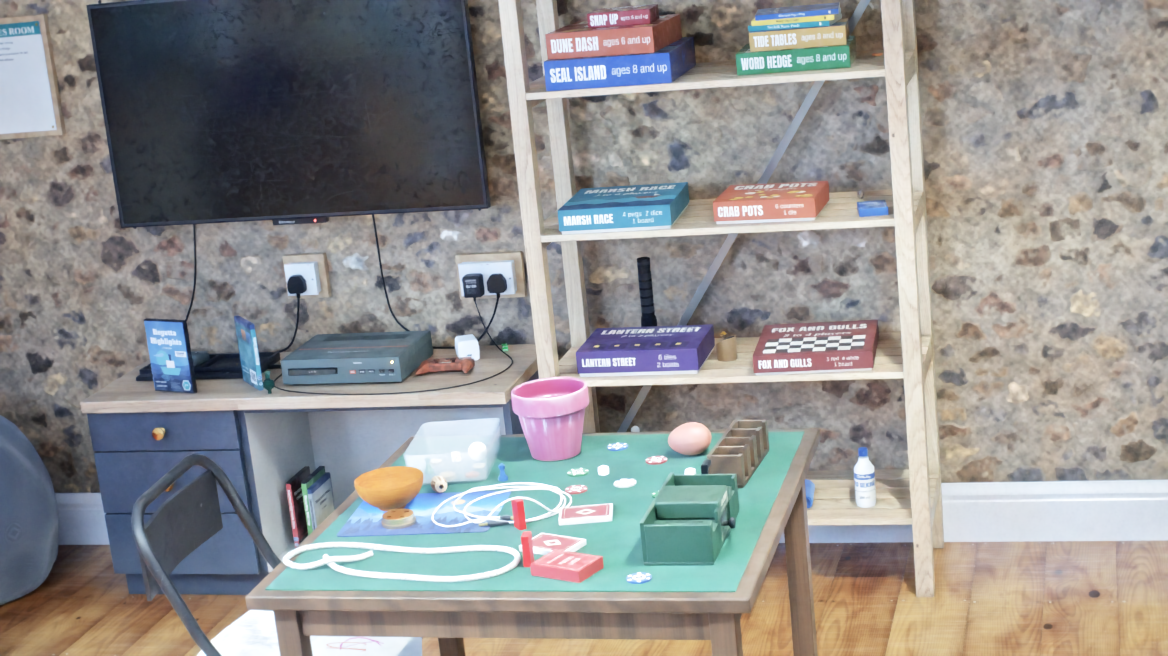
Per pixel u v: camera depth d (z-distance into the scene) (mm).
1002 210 4717
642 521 2957
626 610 2860
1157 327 4706
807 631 3591
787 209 4469
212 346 5350
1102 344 4745
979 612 4493
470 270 5044
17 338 5499
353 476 5284
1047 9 4568
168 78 5008
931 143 4720
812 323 4789
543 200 5005
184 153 5054
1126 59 4556
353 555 3140
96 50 5037
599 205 4585
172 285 5328
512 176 5006
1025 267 4745
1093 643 4266
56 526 5252
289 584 3041
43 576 5222
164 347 4928
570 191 4887
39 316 5462
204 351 5186
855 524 4606
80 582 5281
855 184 4793
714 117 4834
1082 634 4318
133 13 4984
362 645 3492
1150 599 4463
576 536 3124
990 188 4714
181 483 4957
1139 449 4791
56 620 5021
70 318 5437
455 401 4690
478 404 4678
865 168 4774
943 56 4658
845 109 4749
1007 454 4883
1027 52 4607
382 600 2956
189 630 3343
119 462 4986
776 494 3222
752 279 4924
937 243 4782
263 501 4971
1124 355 4743
